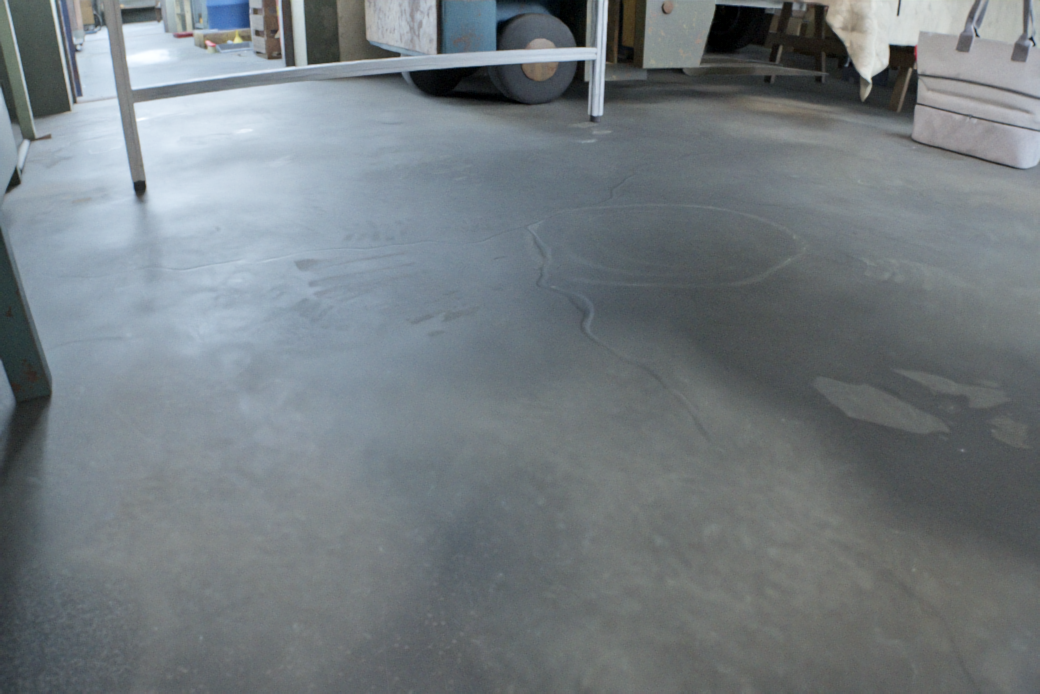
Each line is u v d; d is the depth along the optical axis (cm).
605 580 50.0
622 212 127.4
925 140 202.2
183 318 85.6
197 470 59.0
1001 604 46.7
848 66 372.3
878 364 79.4
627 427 67.5
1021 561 50.5
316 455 62.0
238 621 44.7
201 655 41.8
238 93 261.9
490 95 248.0
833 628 45.6
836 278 102.6
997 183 164.8
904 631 45.1
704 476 61.0
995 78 181.4
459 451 63.5
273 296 92.1
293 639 43.8
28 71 227.3
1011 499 57.4
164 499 55.2
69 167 159.4
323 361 77.1
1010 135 181.5
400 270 100.8
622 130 195.5
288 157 162.7
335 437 64.6
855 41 201.0
